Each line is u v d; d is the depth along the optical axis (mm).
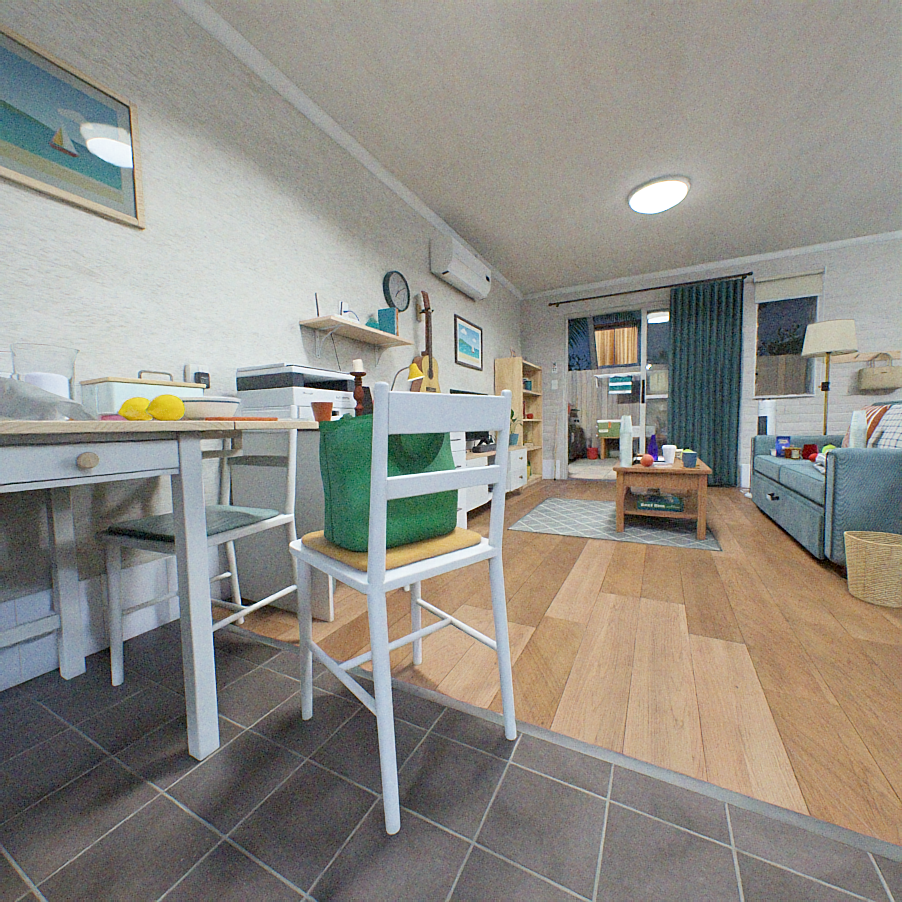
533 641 1353
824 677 1137
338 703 1068
